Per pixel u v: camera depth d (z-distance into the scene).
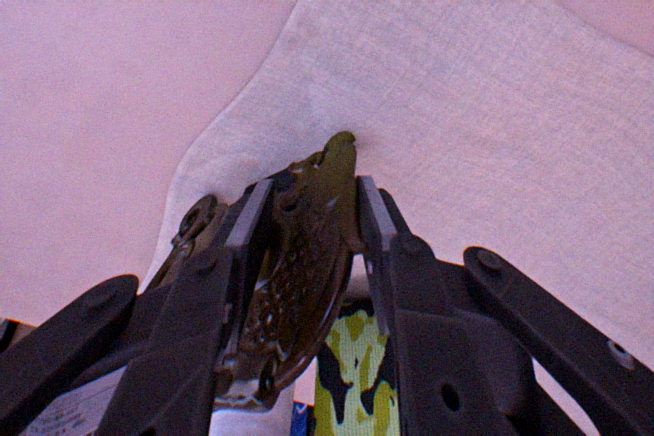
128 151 0.119
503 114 0.121
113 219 0.128
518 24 0.110
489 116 0.121
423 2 0.106
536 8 0.108
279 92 0.113
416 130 0.121
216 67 0.111
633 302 0.156
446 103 0.118
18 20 0.103
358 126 0.119
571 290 0.152
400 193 0.130
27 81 0.109
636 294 0.155
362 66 0.112
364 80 0.113
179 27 0.106
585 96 0.120
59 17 0.103
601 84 0.119
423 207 0.133
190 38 0.107
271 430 0.085
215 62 0.110
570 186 0.133
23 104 0.112
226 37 0.108
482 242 0.140
